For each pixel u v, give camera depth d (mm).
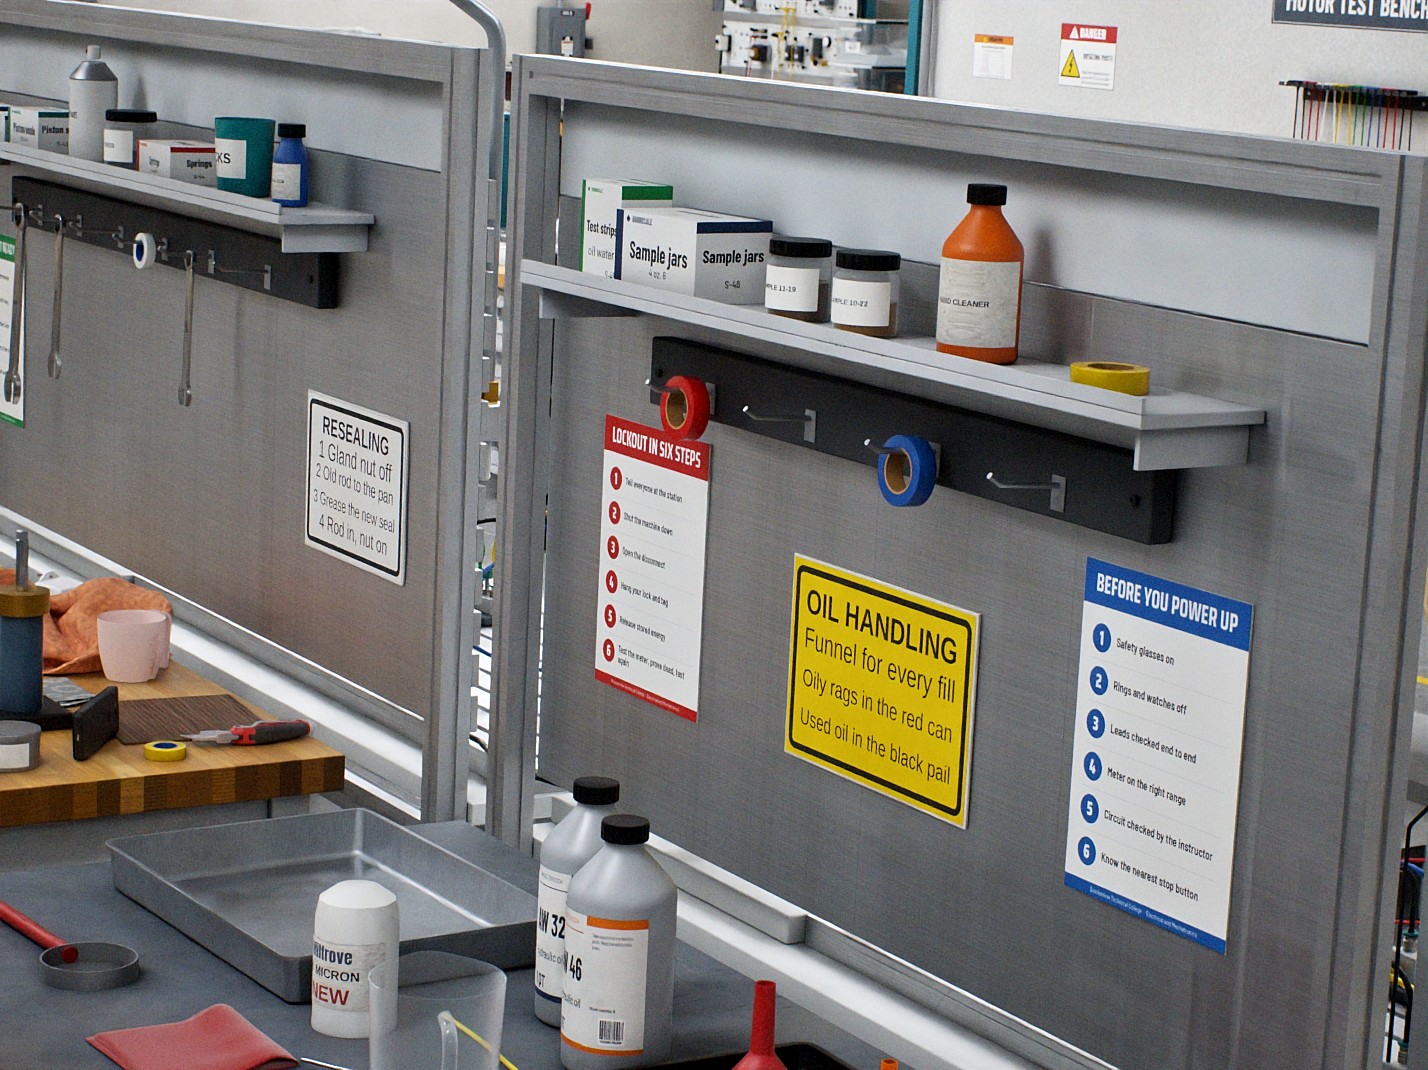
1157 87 6929
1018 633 2794
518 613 3515
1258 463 2516
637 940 2707
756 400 3086
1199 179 2493
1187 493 2591
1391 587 2347
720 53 14251
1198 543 2583
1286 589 2497
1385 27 6330
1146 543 2599
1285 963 2523
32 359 4866
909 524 2925
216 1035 2782
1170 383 2601
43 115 4516
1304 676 2485
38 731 3641
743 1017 2915
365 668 3928
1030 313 2754
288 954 3028
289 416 4077
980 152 2732
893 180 2916
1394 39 6311
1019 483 2665
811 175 3030
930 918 2933
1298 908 2506
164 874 3241
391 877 3289
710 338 3201
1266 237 2493
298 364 4044
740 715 3193
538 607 3527
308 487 4029
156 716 3901
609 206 3174
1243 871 2559
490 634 4458
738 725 3197
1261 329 2504
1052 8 7223
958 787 2876
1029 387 2554
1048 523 2749
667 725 3316
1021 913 2814
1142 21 6959
